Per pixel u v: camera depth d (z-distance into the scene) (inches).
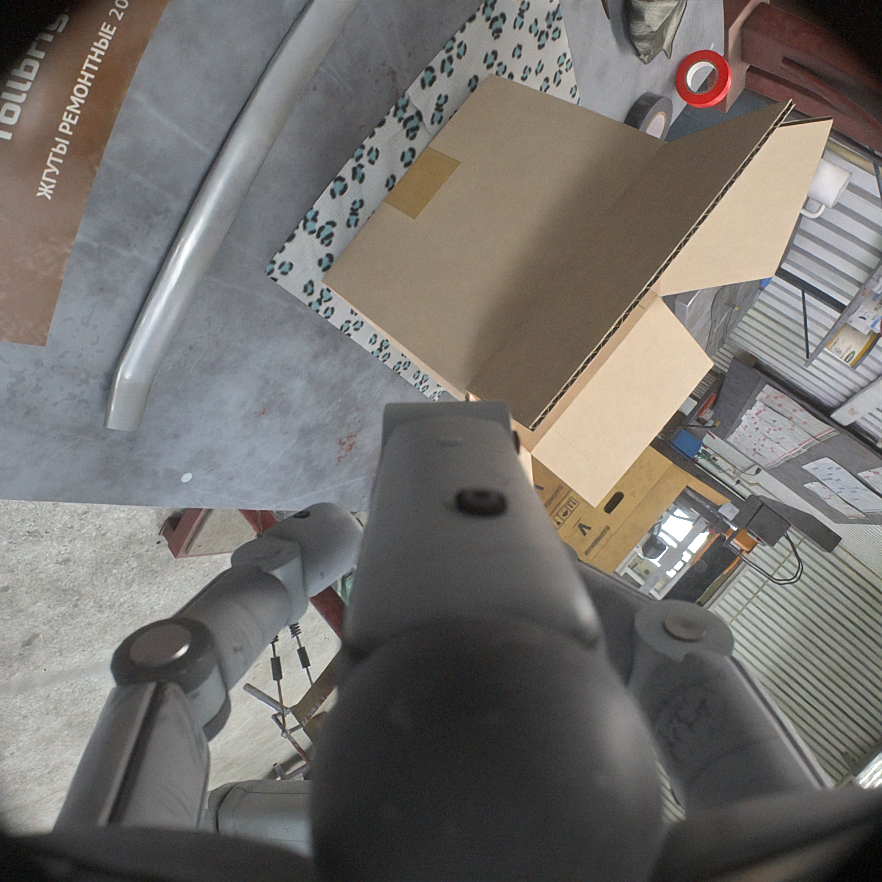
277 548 3.80
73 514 48.63
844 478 108.41
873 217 42.39
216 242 10.27
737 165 7.30
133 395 10.89
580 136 11.22
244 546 3.87
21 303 6.95
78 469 11.43
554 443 17.63
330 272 13.17
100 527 52.31
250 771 153.19
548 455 17.72
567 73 14.64
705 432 125.34
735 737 2.11
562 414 17.37
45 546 48.20
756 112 7.79
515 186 11.59
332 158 11.23
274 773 177.01
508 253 11.31
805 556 231.05
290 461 17.30
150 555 60.84
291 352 14.20
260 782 18.57
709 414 128.56
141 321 10.18
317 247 12.53
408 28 10.29
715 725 2.20
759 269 15.17
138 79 7.50
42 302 7.18
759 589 235.87
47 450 10.53
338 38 9.43
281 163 10.44
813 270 57.85
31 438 10.07
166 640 2.79
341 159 11.41
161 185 8.97
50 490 11.17
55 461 10.84
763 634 234.99
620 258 8.70
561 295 9.84
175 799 2.00
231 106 8.92
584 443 17.91
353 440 19.28
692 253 14.40
